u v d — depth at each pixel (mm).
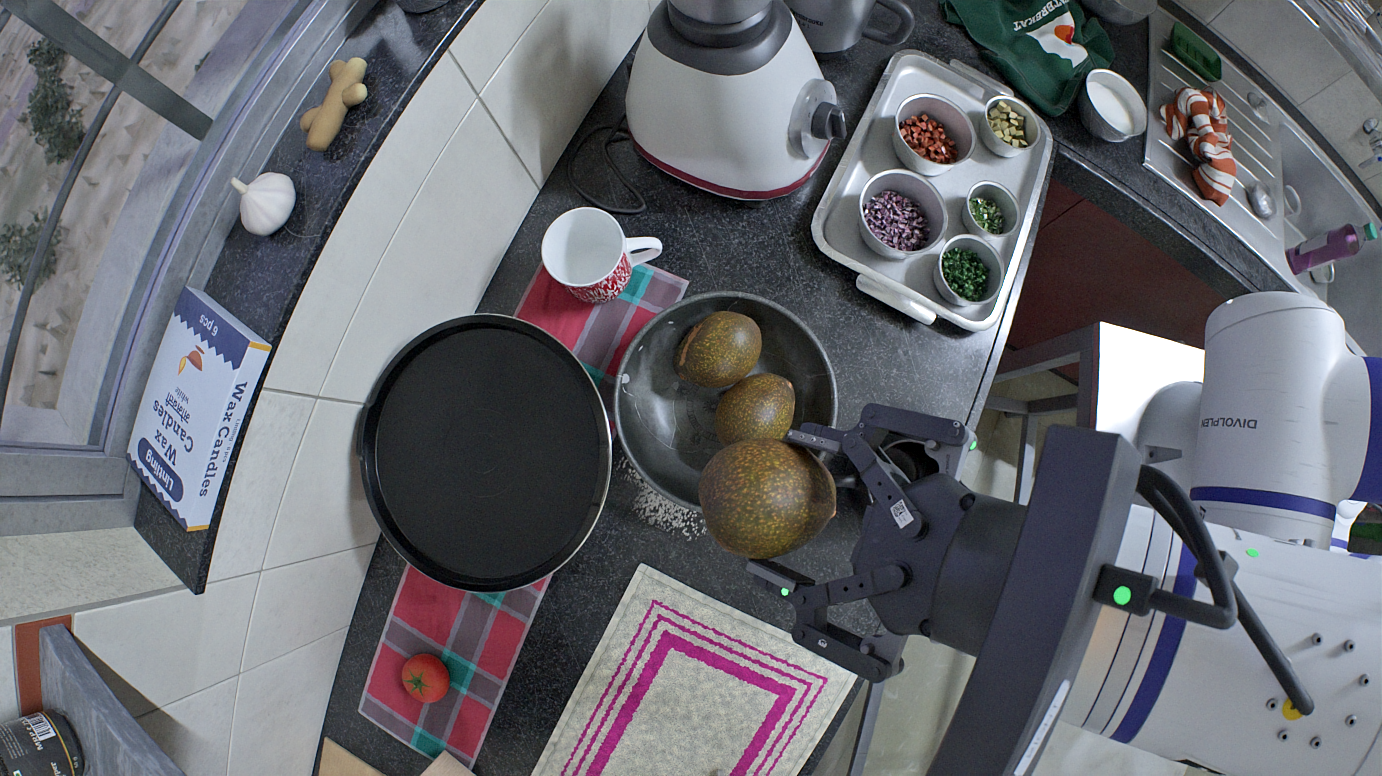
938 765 139
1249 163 636
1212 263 623
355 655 551
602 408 449
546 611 562
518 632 558
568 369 466
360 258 375
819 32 569
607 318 599
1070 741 550
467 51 373
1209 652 124
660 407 569
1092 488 132
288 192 295
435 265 483
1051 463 145
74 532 223
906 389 591
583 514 452
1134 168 630
